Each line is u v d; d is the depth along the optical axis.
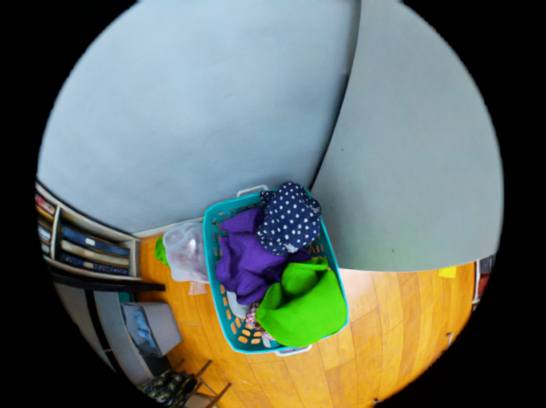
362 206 0.274
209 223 0.482
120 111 0.127
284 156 0.413
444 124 0.052
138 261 0.604
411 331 0.245
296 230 0.328
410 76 0.064
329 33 0.111
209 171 0.384
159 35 0.057
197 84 0.168
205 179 0.410
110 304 0.291
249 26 0.098
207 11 0.054
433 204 0.096
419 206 0.122
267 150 0.373
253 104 0.240
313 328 0.169
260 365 0.342
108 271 0.333
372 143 0.196
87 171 0.158
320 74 0.196
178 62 0.118
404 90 0.087
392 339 0.278
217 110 0.229
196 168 0.355
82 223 0.252
